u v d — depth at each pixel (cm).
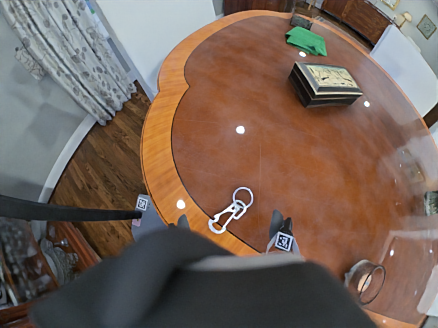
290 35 35.7
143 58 45.7
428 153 28.9
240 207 23.8
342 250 22.0
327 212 23.9
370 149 27.4
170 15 40.4
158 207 23.8
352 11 138.7
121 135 109.3
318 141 27.3
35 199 75.4
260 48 34.0
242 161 26.0
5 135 32.6
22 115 42.5
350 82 25.4
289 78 30.8
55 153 85.3
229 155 26.2
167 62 32.1
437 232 19.5
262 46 34.3
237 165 25.8
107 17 25.8
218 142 26.8
